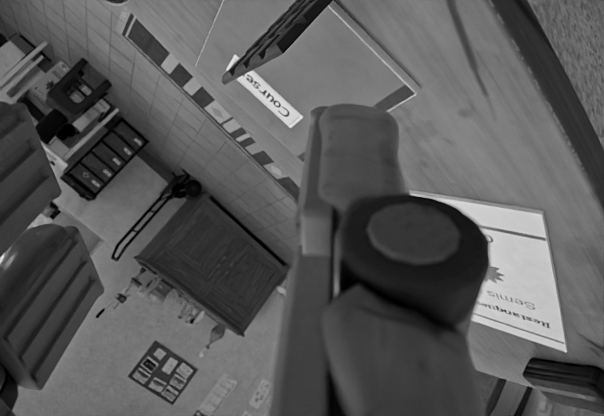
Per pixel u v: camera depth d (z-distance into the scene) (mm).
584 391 558
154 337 4518
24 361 77
